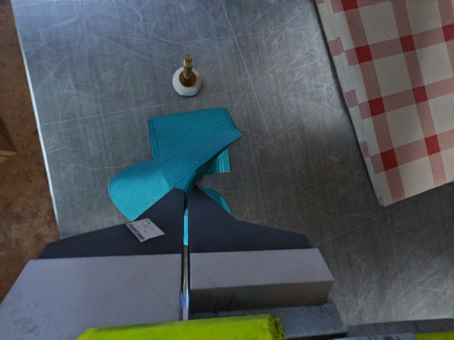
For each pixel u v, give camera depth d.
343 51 0.250
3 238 0.997
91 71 0.218
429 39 0.267
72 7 0.216
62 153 0.213
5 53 1.010
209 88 0.234
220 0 0.237
